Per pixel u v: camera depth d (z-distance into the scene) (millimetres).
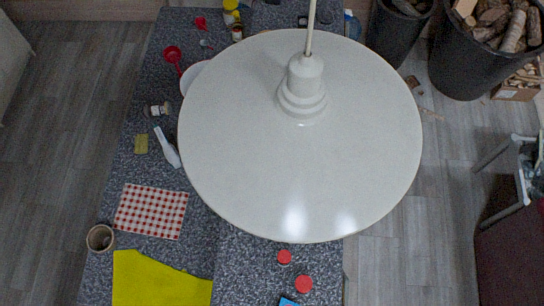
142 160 1638
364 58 673
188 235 1491
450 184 2526
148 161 1636
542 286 1517
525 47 2308
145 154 1651
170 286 1391
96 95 2898
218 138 593
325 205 551
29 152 2687
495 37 2296
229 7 1827
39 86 2954
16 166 2638
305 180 553
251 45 693
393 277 2268
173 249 1467
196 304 1374
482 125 2725
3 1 3064
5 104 2849
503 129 2708
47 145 2710
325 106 560
